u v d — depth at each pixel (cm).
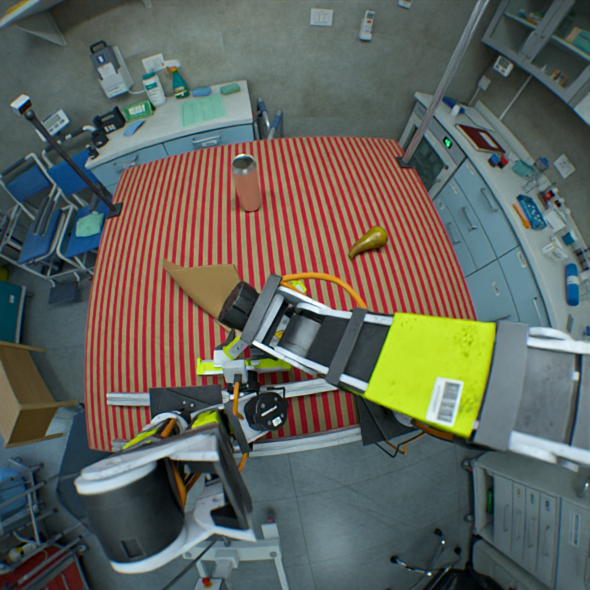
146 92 84.3
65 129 80.9
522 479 62.1
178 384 48.9
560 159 58.6
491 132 89.8
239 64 84.1
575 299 50.5
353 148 73.9
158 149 82.8
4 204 98.9
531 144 73.0
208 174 68.9
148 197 66.4
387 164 71.8
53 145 33.3
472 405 9.2
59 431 113.4
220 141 88.2
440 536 94.1
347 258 59.2
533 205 68.2
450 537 92.6
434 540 93.4
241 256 59.0
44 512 85.9
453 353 11.5
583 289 57.5
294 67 90.2
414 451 117.8
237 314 25.5
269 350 21.9
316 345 20.8
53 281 132.7
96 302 54.8
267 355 29.2
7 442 65.2
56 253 113.8
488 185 76.1
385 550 94.4
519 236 66.6
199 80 87.8
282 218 62.9
